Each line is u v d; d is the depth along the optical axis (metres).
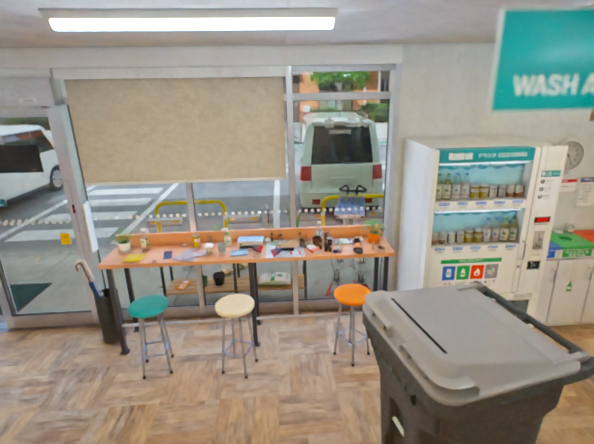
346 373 3.211
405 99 3.366
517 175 2.985
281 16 1.696
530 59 0.676
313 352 3.468
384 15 1.891
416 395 1.804
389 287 3.950
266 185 9.278
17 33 2.321
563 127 3.539
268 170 3.551
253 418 2.796
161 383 3.142
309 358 3.394
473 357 1.678
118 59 3.118
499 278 3.153
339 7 1.672
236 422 2.766
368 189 6.597
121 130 3.357
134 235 3.463
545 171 2.885
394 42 3.168
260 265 5.158
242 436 2.656
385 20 2.043
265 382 3.130
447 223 3.075
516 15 0.652
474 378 1.614
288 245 3.468
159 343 3.630
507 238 3.071
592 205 3.806
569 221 3.847
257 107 3.372
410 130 3.454
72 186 3.414
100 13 1.633
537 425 1.872
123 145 3.397
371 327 2.103
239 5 1.594
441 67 3.302
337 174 6.508
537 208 2.977
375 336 2.065
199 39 2.731
